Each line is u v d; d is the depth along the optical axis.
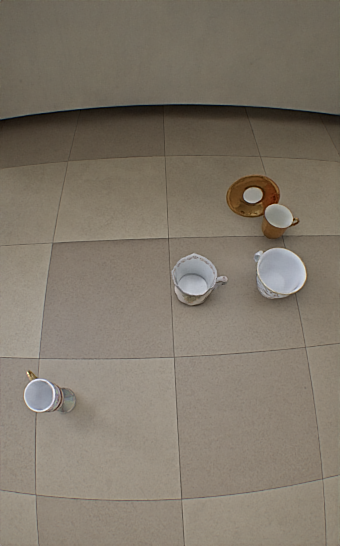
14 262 0.630
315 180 0.758
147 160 0.767
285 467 0.468
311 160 0.792
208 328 0.580
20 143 0.798
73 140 0.800
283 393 0.527
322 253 0.660
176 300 0.603
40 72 0.656
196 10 0.551
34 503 0.425
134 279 0.620
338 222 0.701
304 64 0.669
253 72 0.699
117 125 0.830
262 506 0.437
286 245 0.666
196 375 0.541
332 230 0.689
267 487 0.453
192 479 0.460
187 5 0.540
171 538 0.412
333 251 0.663
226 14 0.560
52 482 0.445
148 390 0.527
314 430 0.496
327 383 0.535
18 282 0.609
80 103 0.758
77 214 0.688
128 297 0.603
